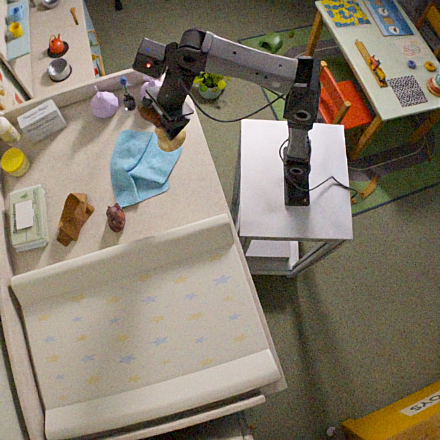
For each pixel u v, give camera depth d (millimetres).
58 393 868
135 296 946
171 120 796
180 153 1085
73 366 890
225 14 2394
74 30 1688
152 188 1053
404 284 1887
